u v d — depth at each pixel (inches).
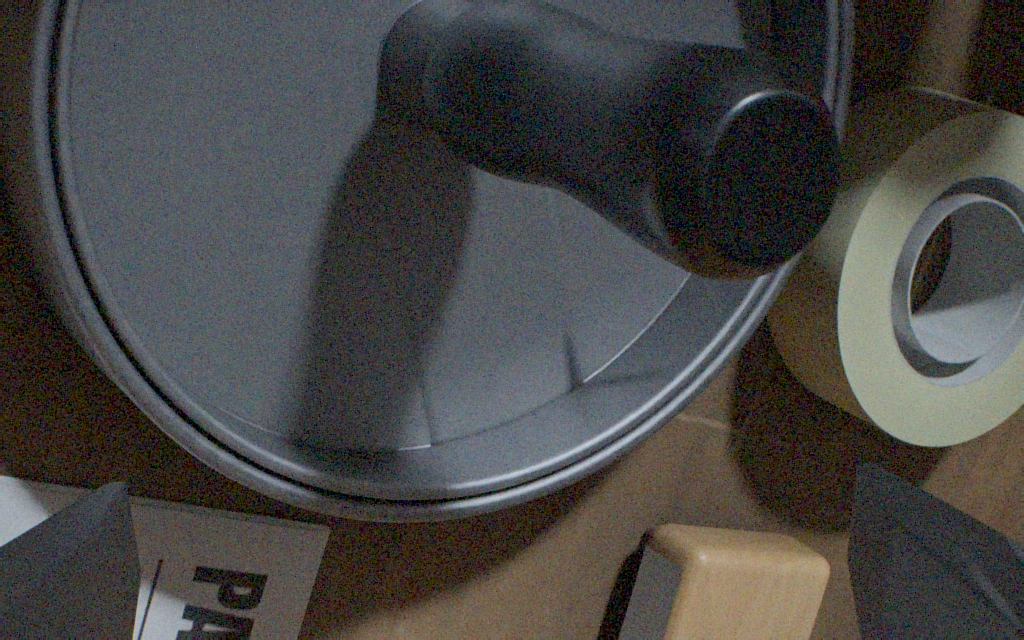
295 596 10.73
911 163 10.62
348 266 9.74
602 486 11.49
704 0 10.07
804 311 11.11
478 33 8.48
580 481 11.39
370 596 11.01
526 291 10.32
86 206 8.94
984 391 11.64
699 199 7.13
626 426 10.33
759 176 7.22
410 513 9.90
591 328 10.61
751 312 10.46
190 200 9.18
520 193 10.05
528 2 8.58
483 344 10.33
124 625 6.19
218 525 10.31
